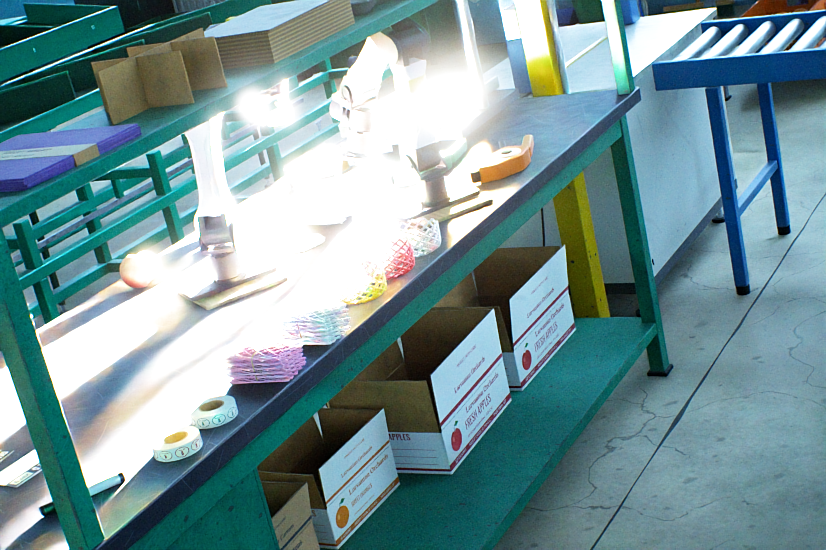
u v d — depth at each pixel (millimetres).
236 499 2443
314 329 2551
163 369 2623
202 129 2921
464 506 3295
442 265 2896
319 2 2644
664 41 4696
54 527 2099
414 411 3428
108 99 2245
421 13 9189
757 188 4674
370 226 3194
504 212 3147
